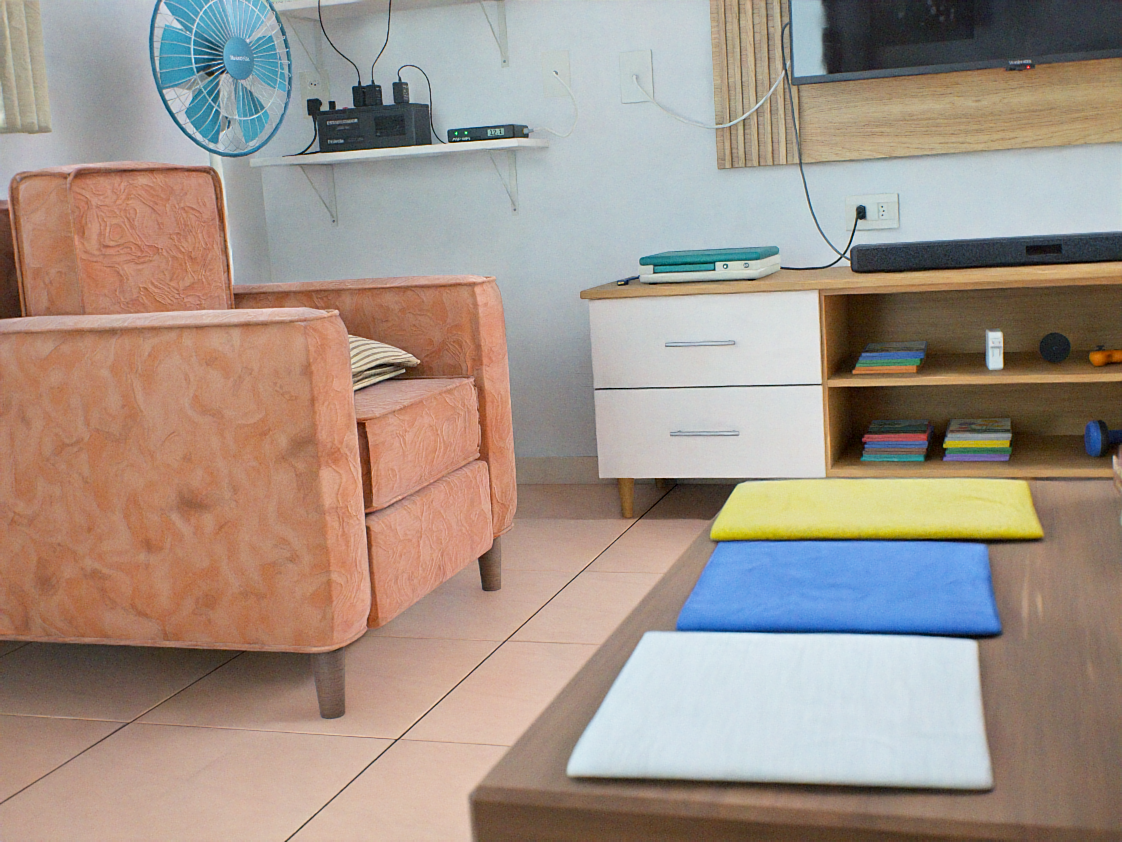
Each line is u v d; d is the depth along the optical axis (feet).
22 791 6.214
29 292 7.445
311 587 6.592
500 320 8.600
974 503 2.887
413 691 7.154
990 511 2.816
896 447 10.110
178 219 8.163
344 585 6.649
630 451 10.336
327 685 6.801
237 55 9.831
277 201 12.399
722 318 9.970
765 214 11.129
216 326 6.551
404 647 7.869
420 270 12.095
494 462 8.565
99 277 7.484
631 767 1.697
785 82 10.816
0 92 8.375
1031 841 1.514
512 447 8.756
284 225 12.416
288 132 12.260
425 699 7.028
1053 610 2.242
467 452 8.187
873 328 10.996
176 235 8.143
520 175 11.687
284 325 6.446
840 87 10.699
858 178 10.870
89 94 10.151
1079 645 2.074
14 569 7.066
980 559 2.504
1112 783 1.611
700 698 1.898
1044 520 2.806
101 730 6.895
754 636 2.145
